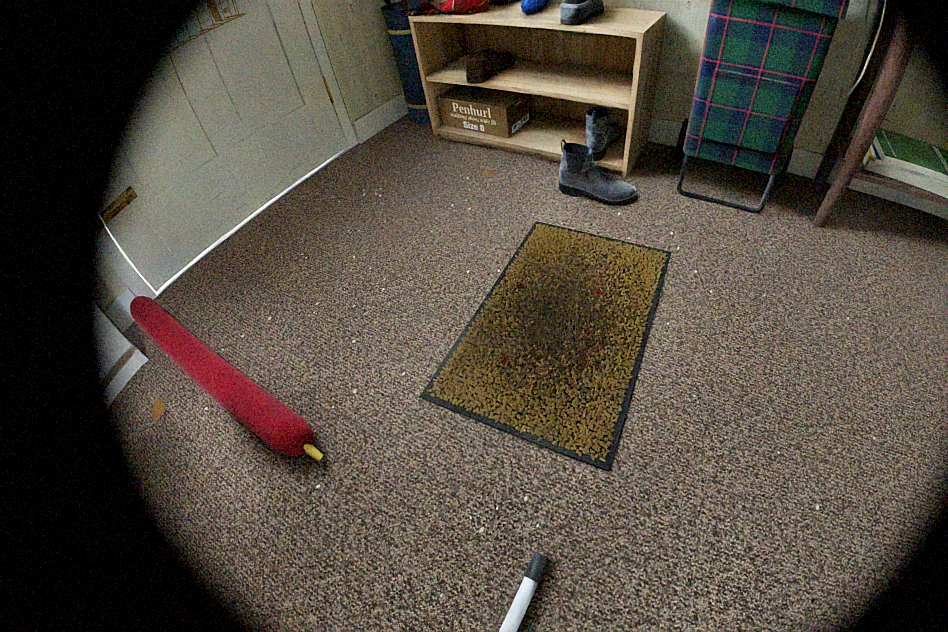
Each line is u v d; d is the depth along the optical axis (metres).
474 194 1.305
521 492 0.686
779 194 1.272
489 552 0.621
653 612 0.555
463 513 0.663
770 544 0.608
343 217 1.245
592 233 1.155
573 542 0.629
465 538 0.636
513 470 0.712
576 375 0.832
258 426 0.697
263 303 1.003
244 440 0.749
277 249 1.151
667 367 0.848
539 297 0.983
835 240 1.114
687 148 1.178
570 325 0.922
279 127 1.253
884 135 1.031
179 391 0.823
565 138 1.455
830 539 0.603
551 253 1.094
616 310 0.949
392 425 0.774
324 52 1.305
